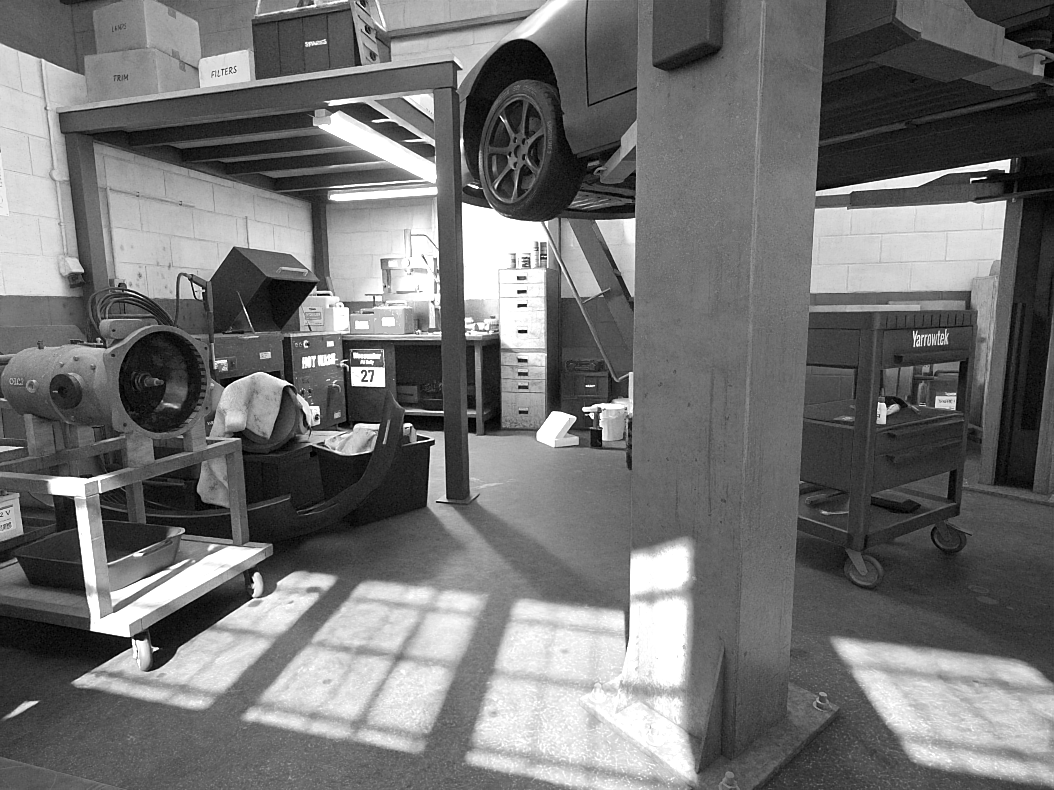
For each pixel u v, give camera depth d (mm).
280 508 2341
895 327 2013
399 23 5444
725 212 1175
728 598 1257
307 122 3500
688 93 1214
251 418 2908
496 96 3107
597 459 4017
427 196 5524
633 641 1462
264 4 5775
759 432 1223
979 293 4400
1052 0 1324
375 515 2855
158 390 1942
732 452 1215
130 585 1854
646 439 1393
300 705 1526
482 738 1400
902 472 2148
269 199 5255
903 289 4666
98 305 2999
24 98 3323
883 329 1982
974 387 4437
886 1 1144
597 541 2589
